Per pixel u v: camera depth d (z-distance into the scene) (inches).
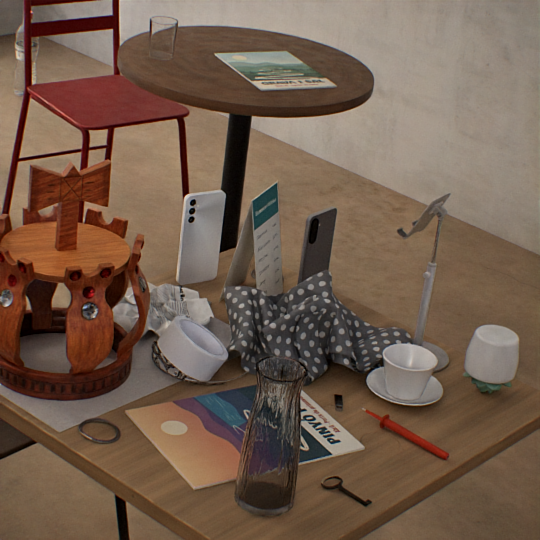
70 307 79.67
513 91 180.47
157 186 189.40
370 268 173.93
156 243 173.24
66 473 127.13
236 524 73.59
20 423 80.80
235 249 104.10
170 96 135.25
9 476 125.62
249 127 147.58
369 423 84.24
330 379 88.45
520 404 88.34
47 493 124.01
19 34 243.26
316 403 85.24
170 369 87.18
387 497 77.43
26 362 85.87
